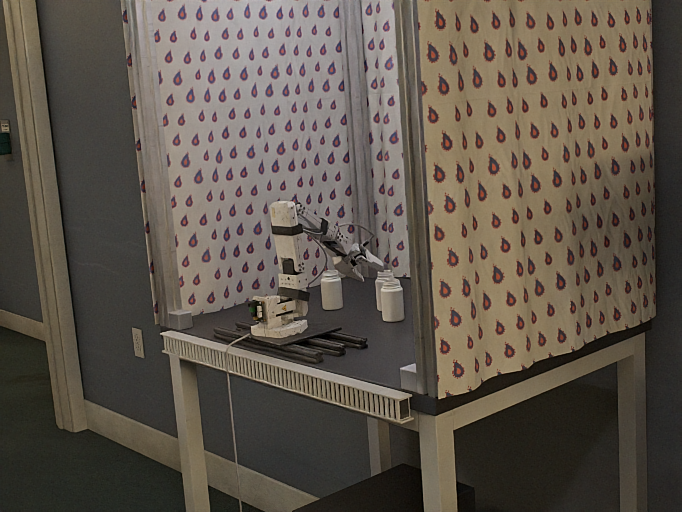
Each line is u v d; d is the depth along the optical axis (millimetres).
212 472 3585
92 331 4159
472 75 1602
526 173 1713
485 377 1691
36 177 4129
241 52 2348
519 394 1783
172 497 3541
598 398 2250
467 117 1598
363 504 2233
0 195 6112
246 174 2391
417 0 1499
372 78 2552
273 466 3300
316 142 2539
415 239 1594
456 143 1567
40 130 4074
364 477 2943
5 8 4053
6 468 3934
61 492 3656
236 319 2260
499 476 2526
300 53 2473
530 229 1733
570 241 1788
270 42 2408
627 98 1871
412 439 2753
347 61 2537
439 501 1668
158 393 3815
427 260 1580
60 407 4341
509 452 2486
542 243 1752
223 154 2349
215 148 2329
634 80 1884
